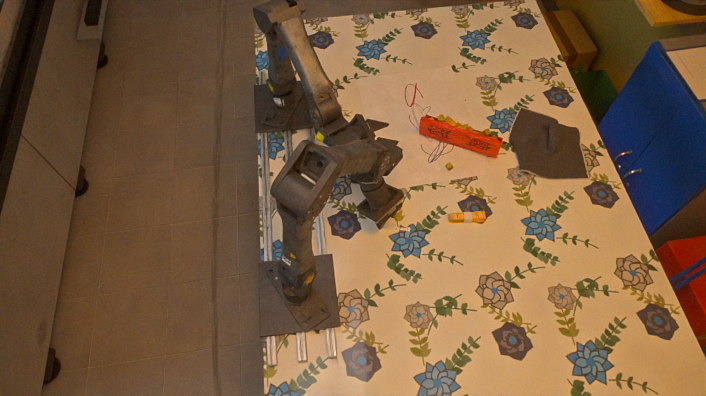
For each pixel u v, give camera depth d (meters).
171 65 2.855
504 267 1.245
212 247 2.258
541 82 1.567
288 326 1.146
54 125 2.169
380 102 1.529
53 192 2.089
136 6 3.123
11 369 1.681
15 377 1.696
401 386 1.101
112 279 2.182
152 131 2.607
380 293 1.212
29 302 1.828
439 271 1.241
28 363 1.775
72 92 2.373
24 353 1.760
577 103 1.522
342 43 1.665
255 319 2.085
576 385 1.100
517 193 1.357
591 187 1.365
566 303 1.196
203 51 2.912
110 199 2.393
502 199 1.347
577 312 1.185
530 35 1.678
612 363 1.123
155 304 2.121
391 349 1.143
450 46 1.654
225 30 3.003
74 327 2.073
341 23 1.716
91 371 1.981
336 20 1.724
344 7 3.105
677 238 1.884
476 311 1.188
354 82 1.573
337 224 1.311
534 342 1.149
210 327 2.068
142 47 2.932
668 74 1.600
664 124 1.649
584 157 1.415
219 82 2.784
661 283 1.221
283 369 1.122
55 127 2.175
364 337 1.157
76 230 2.308
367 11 3.084
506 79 1.575
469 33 1.686
